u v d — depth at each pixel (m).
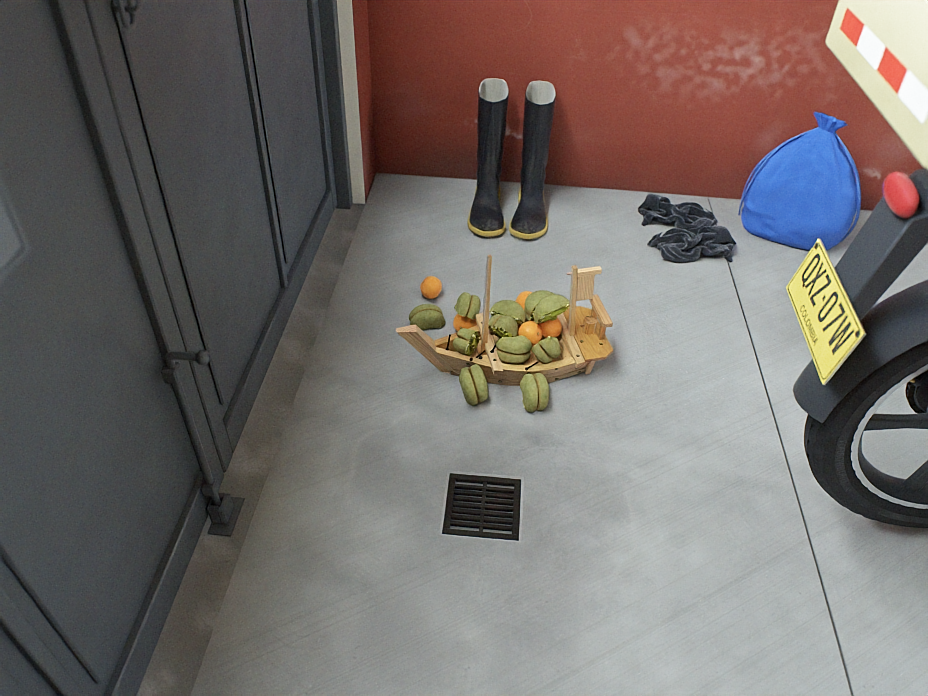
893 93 0.824
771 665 1.239
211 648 1.240
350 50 1.988
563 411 1.674
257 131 1.538
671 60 2.122
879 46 0.862
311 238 2.005
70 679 0.960
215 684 1.194
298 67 1.776
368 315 1.908
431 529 1.433
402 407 1.672
